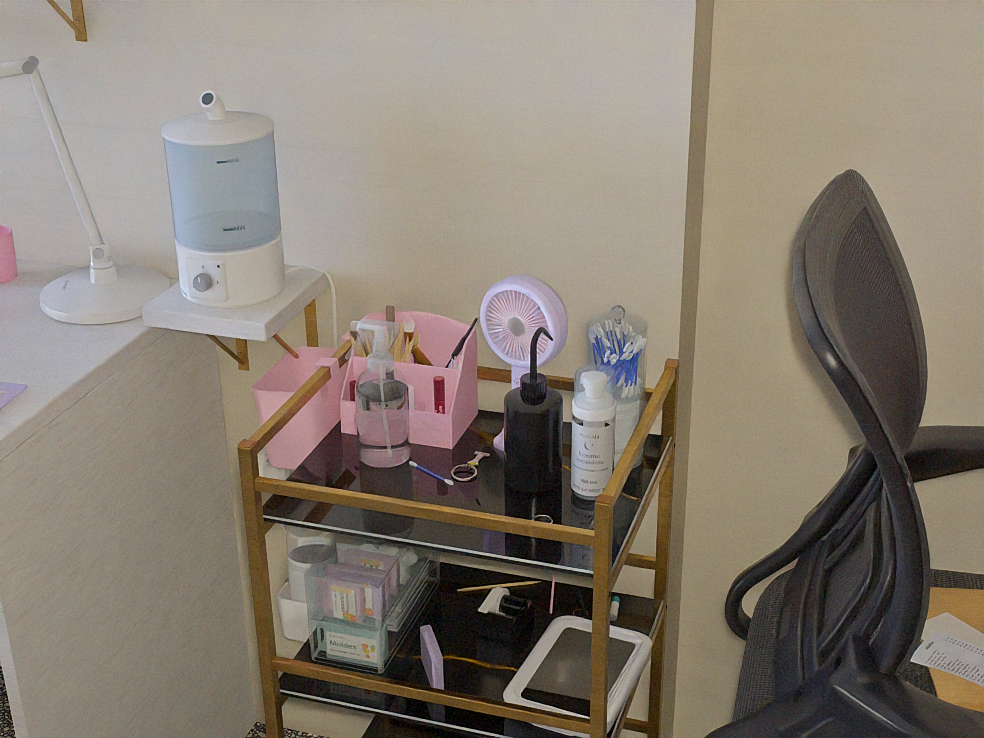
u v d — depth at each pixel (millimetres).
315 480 1673
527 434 1605
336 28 1723
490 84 1691
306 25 1733
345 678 1648
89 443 1702
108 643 1801
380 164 1781
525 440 1609
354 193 1810
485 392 1874
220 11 1762
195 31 1784
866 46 1655
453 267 1810
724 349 1872
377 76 1732
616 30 1616
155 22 1796
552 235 1749
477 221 1772
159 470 1870
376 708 1677
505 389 1862
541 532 1475
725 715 2122
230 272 1723
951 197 1697
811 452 1896
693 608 2060
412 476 1679
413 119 1741
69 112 1893
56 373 1680
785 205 1765
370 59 1726
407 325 1783
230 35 1771
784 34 1678
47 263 2004
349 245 1845
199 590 2021
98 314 1799
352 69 1739
